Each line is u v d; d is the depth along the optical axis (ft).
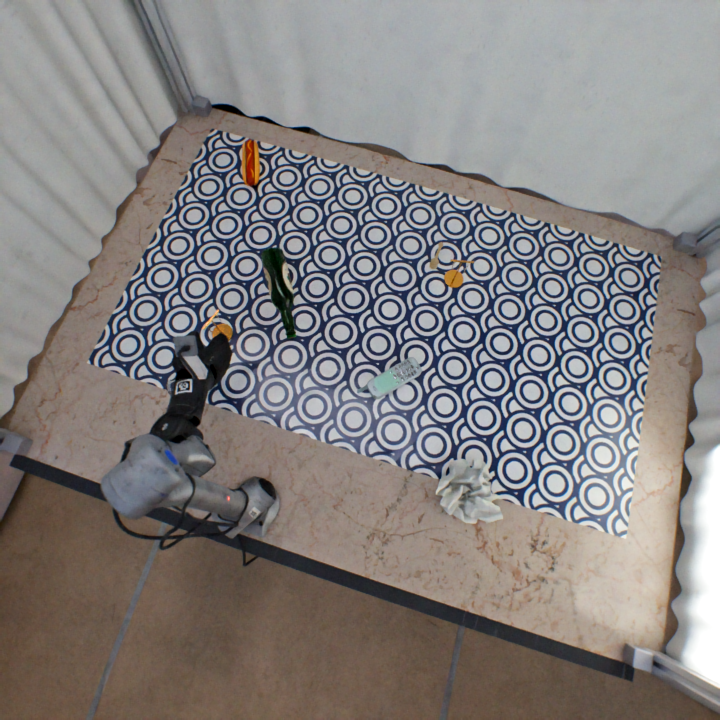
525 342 3.475
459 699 4.706
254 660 4.756
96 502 5.183
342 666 4.766
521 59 2.864
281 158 3.924
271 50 3.318
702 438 3.213
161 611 4.866
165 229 3.676
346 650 4.814
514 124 3.327
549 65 2.805
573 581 2.974
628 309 3.589
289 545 2.988
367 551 2.993
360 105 3.608
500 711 4.683
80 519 5.121
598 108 2.988
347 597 4.973
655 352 3.488
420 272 3.628
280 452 3.170
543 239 3.759
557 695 4.743
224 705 4.620
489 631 2.877
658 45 2.495
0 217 2.693
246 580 4.991
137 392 3.265
